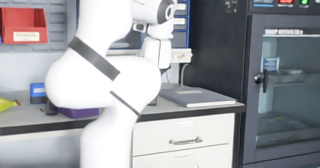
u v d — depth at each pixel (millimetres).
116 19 837
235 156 1655
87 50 834
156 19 1264
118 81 867
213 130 1516
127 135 907
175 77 2062
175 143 1413
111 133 882
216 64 1739
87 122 1278
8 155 1760
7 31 1441
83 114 1293
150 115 1373
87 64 834
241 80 1595
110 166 891
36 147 1808
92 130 897
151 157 1417
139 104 903
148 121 1373
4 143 1744
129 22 865
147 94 908
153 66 918
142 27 1393
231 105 1529
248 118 1590
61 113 1340
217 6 1710
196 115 1455
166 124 1422
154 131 1406
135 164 1394
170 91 1688
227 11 1650
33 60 1742
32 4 1700
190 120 1464
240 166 1633
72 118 1278
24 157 1792
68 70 831
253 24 1527
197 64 1872
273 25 1571
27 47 1712
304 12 1657
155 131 1407
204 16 1800
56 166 1863
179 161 1471
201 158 1512
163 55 1429
